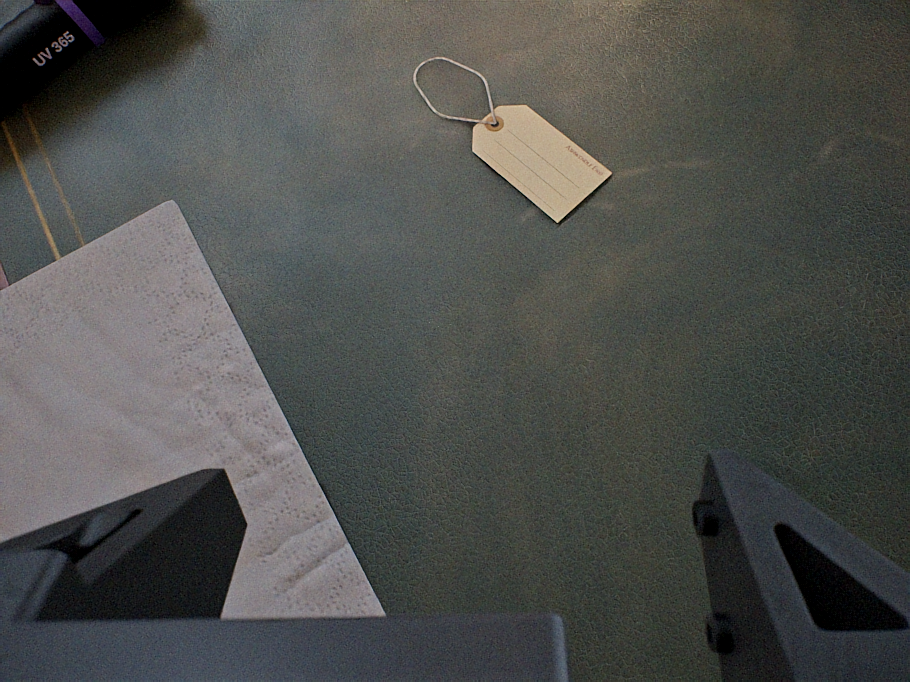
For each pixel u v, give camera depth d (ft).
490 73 0.972
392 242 0.897
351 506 0.786
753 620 0.329
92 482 0.824
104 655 0.226
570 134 0.925
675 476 0.761
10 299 0.922
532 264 0.866
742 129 0.901
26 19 0.967
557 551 0.747
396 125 0.958
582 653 0.711
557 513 0.761
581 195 0.886
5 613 0.242
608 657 0.708
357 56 1.007
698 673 0.694
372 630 0.226
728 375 0.793
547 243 0.873
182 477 0.399
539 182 0.899
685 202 0.873
